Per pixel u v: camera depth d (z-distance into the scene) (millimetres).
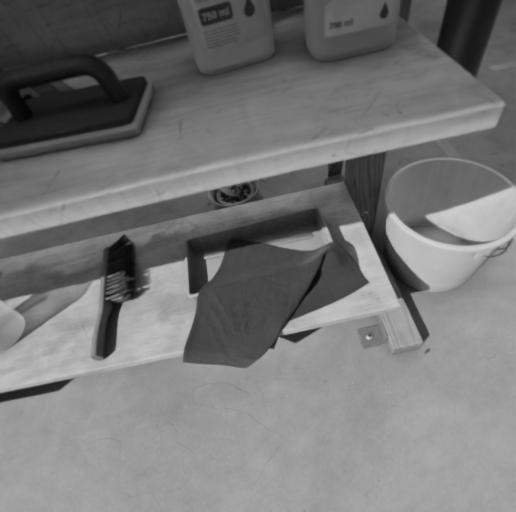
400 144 277
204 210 1141
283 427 702
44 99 357
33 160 319
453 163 792
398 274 850
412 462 630
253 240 759
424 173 824
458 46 441
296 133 277
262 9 332
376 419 684
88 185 279
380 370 741
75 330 692
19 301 764
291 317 633
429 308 809
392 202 837
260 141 278
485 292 811
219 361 650
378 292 638
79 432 759
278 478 648
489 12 405
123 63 433
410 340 726
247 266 715
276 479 648
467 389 690
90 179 284
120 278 712
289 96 315
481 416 657
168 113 332
